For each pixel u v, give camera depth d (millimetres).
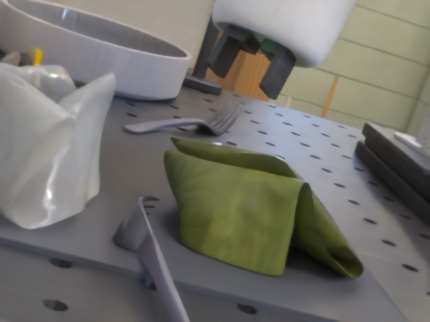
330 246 562
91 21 1095
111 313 422
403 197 878
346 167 950
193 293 478
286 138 1002
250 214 520
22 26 909
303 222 535
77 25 1092
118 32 1099
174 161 577
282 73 486
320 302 515
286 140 990
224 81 1783
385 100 4733
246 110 1098
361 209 787
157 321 430
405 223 789
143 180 641
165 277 445
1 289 410
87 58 894
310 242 545
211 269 510
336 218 729
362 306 531
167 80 950
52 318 398
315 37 471
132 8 1729
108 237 507
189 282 480
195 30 1761
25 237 468
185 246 534
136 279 472
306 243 549
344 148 1059
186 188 546
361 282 574
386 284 601
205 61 1144
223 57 498
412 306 574
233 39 497
